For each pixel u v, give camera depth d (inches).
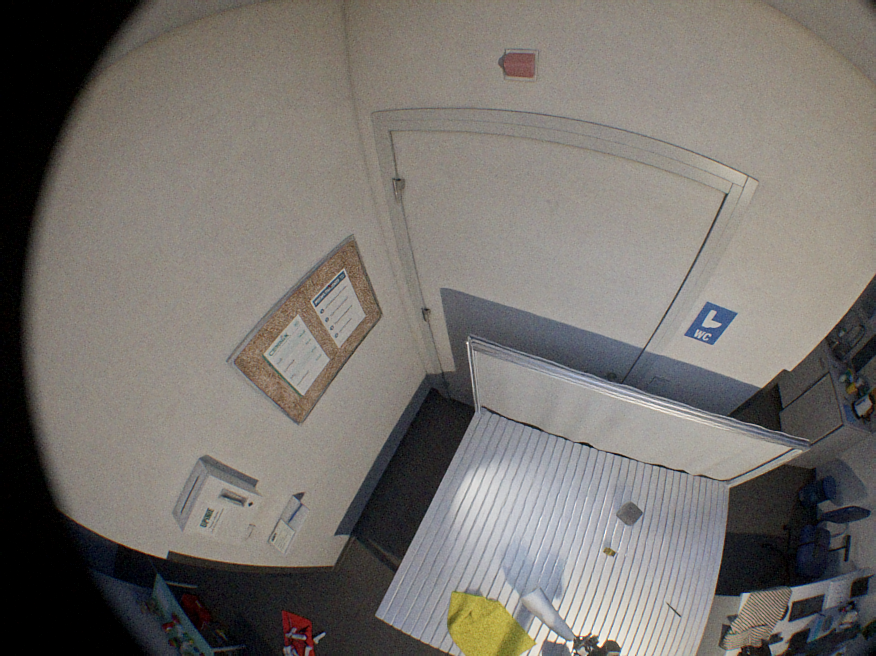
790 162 17.95
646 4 13.95
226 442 25.55
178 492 16.39
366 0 18.61
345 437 53.91
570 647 28.84
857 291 20.67
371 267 49.67
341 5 18.76
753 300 31.22
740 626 25.05
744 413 89.73
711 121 19.96
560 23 18.39
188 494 17.18
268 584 44.70
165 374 16.41
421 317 63.69
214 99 12.93
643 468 51.25
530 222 37.59
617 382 55.44
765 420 86.81
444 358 74.82
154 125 7.81
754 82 14.69
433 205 41.00
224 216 20.58
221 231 20.82
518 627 31.79
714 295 33.74
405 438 83.28
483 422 57.66
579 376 37.69
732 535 60.55
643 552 40.34
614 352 49.60
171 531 13.27
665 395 52.71
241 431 28.25
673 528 42.49
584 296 43.31
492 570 38.95
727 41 13.14
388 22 21.20
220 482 21.37
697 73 17.16
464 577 37.81
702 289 33.54
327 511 50.24
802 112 13.57
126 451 9.73
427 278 53.92
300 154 27.29
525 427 57.27
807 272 24.35
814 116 12.90
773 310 30.48
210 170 16.69
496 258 44.36
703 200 26.26
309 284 36.28
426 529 43.05
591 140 26.54
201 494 18.06
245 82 15.17
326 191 34.01
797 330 30.14
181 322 18.14
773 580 45.01
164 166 11.14
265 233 26.91
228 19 7.86
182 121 10.76
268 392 32.45
